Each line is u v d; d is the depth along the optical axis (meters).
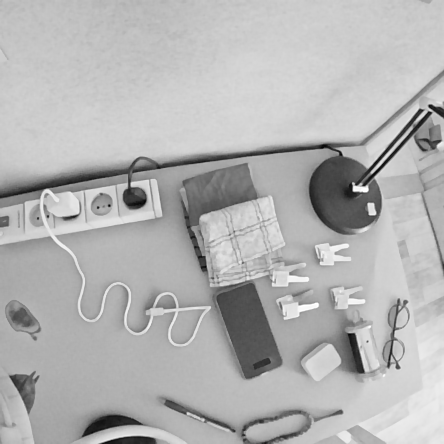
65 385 0.395
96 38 0.225
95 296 0.439
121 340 0.428
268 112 0.422
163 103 0.351
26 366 0.391
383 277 0.512
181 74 0.305
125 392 0.407
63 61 0.239
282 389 0.439
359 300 0.490
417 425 1.135
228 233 0.459
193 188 0.482
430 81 0.380
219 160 0.526
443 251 1.367
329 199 0.509
